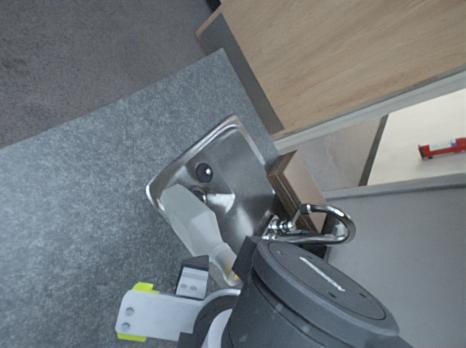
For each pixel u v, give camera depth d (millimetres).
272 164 810
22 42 1122
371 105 1616
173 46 1657
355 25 1381
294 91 1726
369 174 3580
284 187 754
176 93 589
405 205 763
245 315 104
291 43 1557
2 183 365
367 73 1486
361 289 119
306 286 91
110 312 422
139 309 195
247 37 1651
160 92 559
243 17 1593
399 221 727
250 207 802
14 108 1057
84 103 1223
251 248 128
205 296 209
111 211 445
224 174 844
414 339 507
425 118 4054
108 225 438
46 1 1215
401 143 3821
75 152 425
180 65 1667
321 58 1535
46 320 372
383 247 684
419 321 524
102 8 1382
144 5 1564
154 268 479
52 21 1212
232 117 708
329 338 87
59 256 389
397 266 627
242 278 127
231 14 1615
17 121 1054
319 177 2776
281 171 734
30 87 1104
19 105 1068
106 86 1308
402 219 728
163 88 566
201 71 658
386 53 1398
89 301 405
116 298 430
